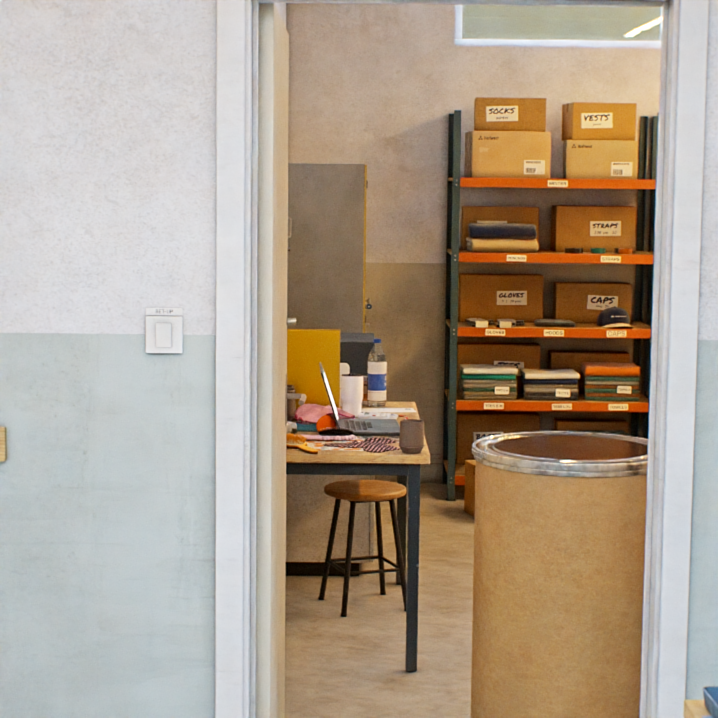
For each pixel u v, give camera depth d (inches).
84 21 149.07
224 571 154.17
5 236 151.22
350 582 269.86
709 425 153.22
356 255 298.97
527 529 179.02
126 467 153.59
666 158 151.72
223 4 148.37
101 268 151.55
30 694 156.01
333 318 300.24
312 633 239.74
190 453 153.46
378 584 268.75
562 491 177.04
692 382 152.24
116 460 153.52
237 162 149.94
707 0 148.38
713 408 153.04
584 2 151.41
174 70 149.56
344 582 249.14
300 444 221.45
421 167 350.80
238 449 152.88
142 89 149.75
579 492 176.79
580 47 348.04
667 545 153.94
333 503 272.44
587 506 176.94
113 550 154.47
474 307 347.54
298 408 247.11
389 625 244.43
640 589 180.10
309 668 222.79
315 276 299.38
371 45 347.94
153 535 154.32
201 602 155.04
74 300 151.88
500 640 182.64
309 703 208.09
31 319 152.07
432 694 212.23
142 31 149.17
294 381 255.49
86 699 156.07
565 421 350.14
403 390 356.09
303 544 273.21
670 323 151.66
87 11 148.97
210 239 151.27
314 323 300.34
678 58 149.06
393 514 251.76
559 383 337.73
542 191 351.39
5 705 156.12
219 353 151.89
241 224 150.57
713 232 151.25
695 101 149.38
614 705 180.08
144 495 153.89
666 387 152.76
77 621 155.22
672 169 150.53
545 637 179.28
